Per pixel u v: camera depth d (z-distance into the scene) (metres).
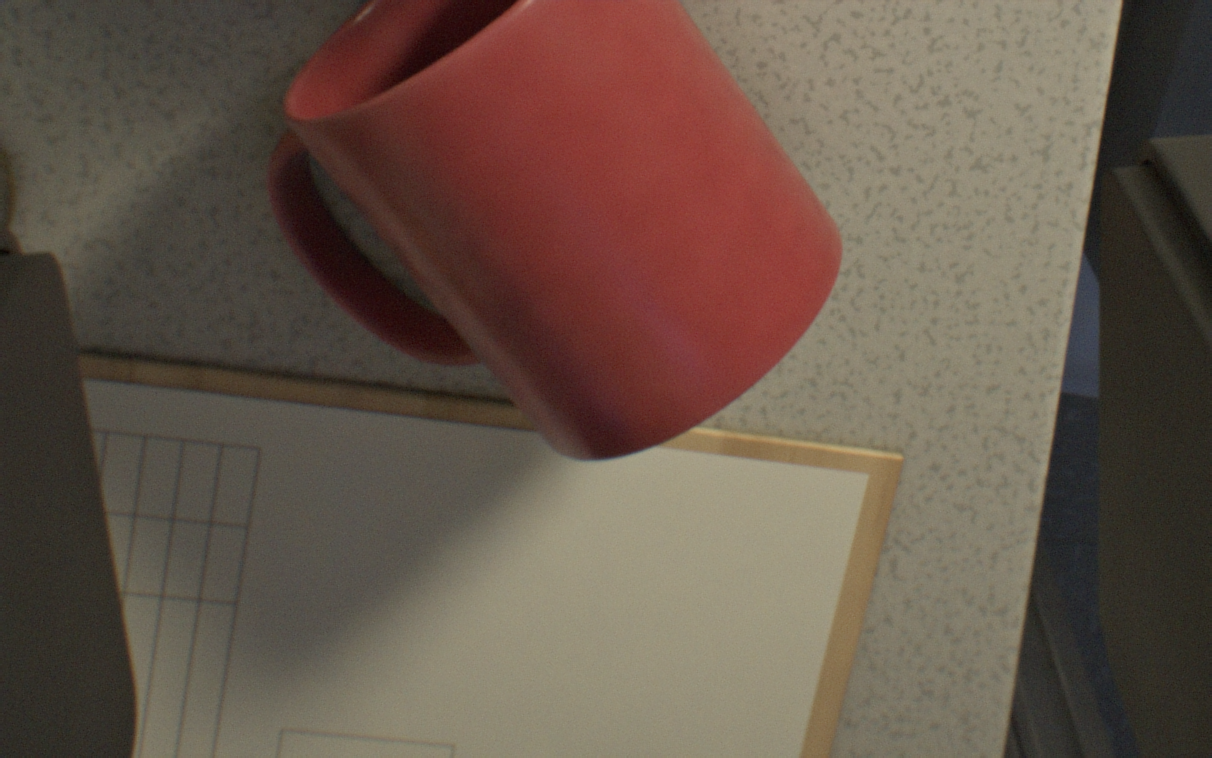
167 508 0.520
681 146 0.426
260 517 0.523
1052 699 1.060
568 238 0.418
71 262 0.498
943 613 0.557
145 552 0.523
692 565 0.540
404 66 0.475
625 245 0.421
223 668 0.537
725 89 0.445
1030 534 0.551
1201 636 0.092
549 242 0.418
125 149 0.489
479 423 0.520
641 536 0.535
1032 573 1.147
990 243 0.519
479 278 0.424
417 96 0.404
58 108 0.484
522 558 0.534
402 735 0.550
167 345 0.508
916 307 0.523
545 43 0.409
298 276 0.505
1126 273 0.102
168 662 0.535
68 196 0.492
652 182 0.422
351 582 0.532
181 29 0.480
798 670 0.554
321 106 0.452
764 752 0.563
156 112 0.487
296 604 0.533
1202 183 0.099
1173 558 0.096
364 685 0.543
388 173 0.415
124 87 0.484
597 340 0.427
